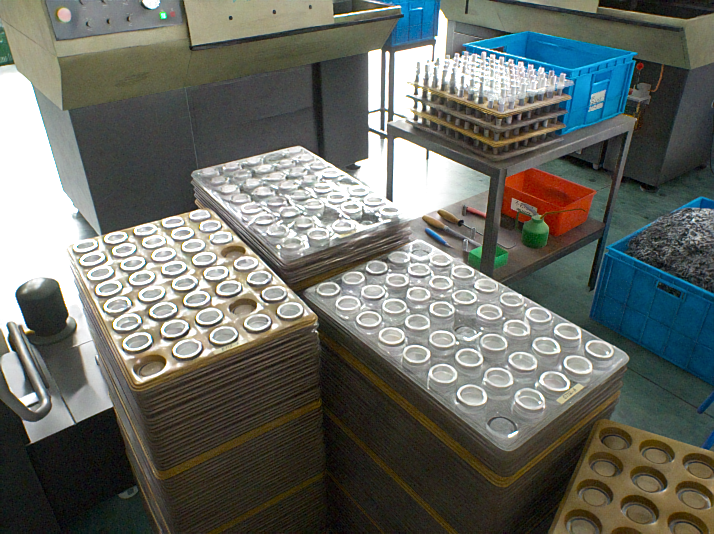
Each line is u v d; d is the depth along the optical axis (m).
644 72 2.831
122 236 1.158
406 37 2.970
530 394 0.840
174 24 2.189
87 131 2.347
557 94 1.715
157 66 2.257
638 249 1.984
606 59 1.970
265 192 1.290
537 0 2.909
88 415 1.347
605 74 1.990
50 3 1.940
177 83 2.412
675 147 2.919
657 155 2.913
